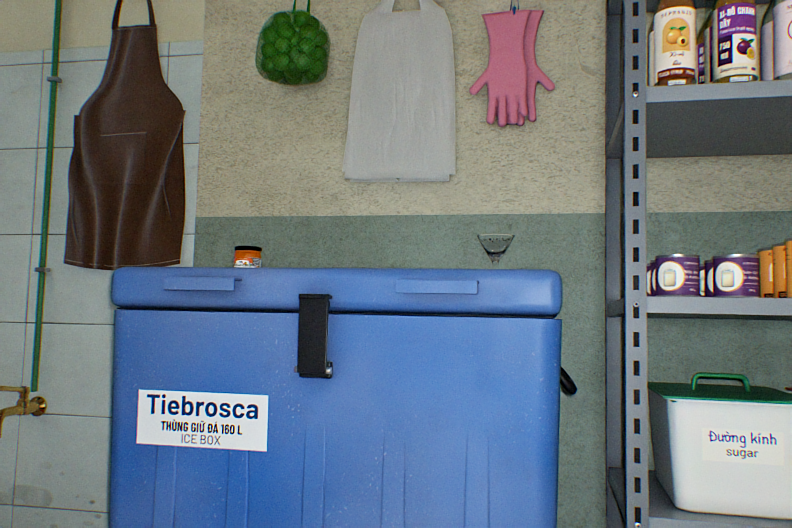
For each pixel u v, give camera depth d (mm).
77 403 1973
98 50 2056
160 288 1352
